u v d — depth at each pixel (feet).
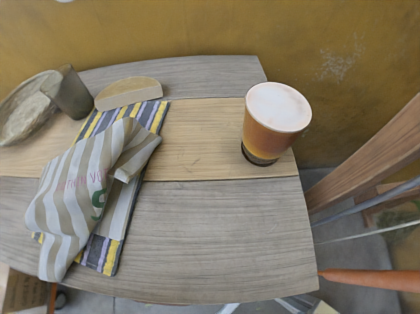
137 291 0.604
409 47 1.109
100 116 1.097
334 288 2.347
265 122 0.584
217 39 1.356
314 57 1.436
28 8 0.892
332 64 1.473
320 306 0.761
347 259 2.583
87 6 1.012
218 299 0.586
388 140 0.484
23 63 1.302
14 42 1.092
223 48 1.430
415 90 1.554
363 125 2.298
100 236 0.709
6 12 0.855
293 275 0.611
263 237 0.708
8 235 0.692
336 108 2.018
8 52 1.155
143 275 0.641
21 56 1.232
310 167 3.610
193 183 0.855
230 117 1.057
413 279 0.333
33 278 1.788
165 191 0.838
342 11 1.015
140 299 0.587
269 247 0.683
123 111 1.105
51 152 0.985
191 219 0.766
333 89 1.752
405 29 0.978
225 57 1.414
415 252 1.894
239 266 0.652
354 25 1.090
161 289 0.611
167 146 0.968
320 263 2.630
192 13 1.161
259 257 0.665
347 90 1.739
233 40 1.361
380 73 1.456
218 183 0.849
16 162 0.957
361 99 1.836
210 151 0.941
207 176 0.869
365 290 2.206
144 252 0.692
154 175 0.882
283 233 0.709
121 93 1.046
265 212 0.765
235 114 1.069
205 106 1.112
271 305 2.354
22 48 1.166
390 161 0.477
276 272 0.626
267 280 0.612
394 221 1.172
